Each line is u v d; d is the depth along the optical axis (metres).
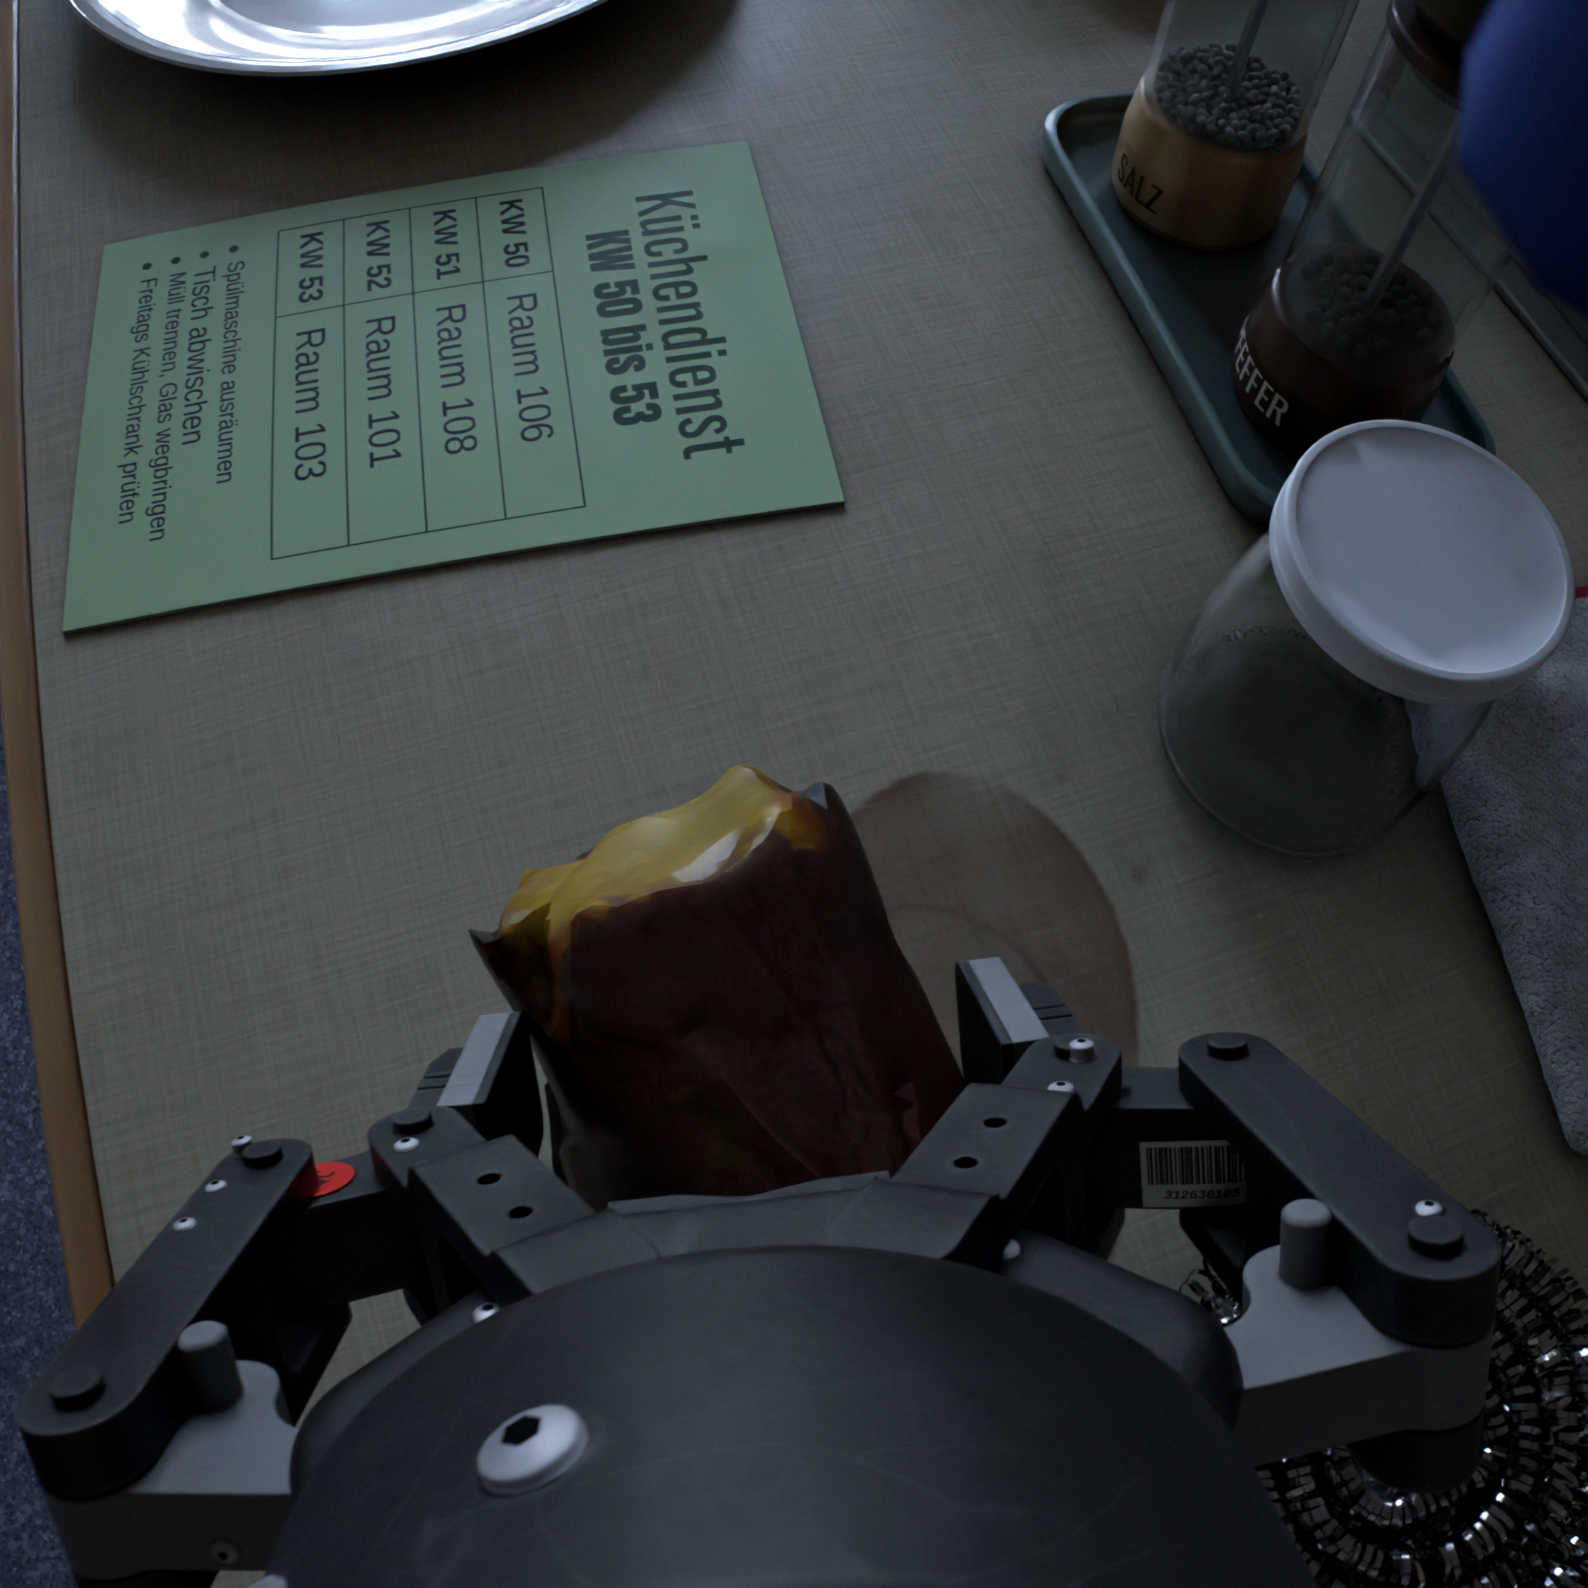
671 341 0.364
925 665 0.324
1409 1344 0.108
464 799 0.308
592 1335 0.073
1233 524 0.344
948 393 0.360
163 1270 0.129
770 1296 0.074
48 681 0.319
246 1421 0.115
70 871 0.298
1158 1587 0.055
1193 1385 0.100
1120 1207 0.160
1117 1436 0.067
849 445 0.351
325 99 0.411
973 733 0.317
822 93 0.413
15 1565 0.854
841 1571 0.052
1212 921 0.299
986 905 0.299
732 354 0.362
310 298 0.371
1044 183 0.397
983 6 0.436
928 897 0.300
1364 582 0.236
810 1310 0.073
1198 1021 0.289
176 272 0.376
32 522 0.339
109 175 0.397
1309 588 0.235
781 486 0.344
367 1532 0.064
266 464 0.345
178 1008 0.286
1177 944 0.296
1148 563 0.338
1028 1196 0.127
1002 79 0.419
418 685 0.320
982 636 0.328
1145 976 0.293
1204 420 0.345
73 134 0.406
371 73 0.417
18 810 0.305
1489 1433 0.182
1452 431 0.353
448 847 0.303
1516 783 0.302
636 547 0.337
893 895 0.300
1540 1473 0.180
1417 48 0.242
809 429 0.351
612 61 0.419
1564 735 0.310
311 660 0.322
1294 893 0.302
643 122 0.405
